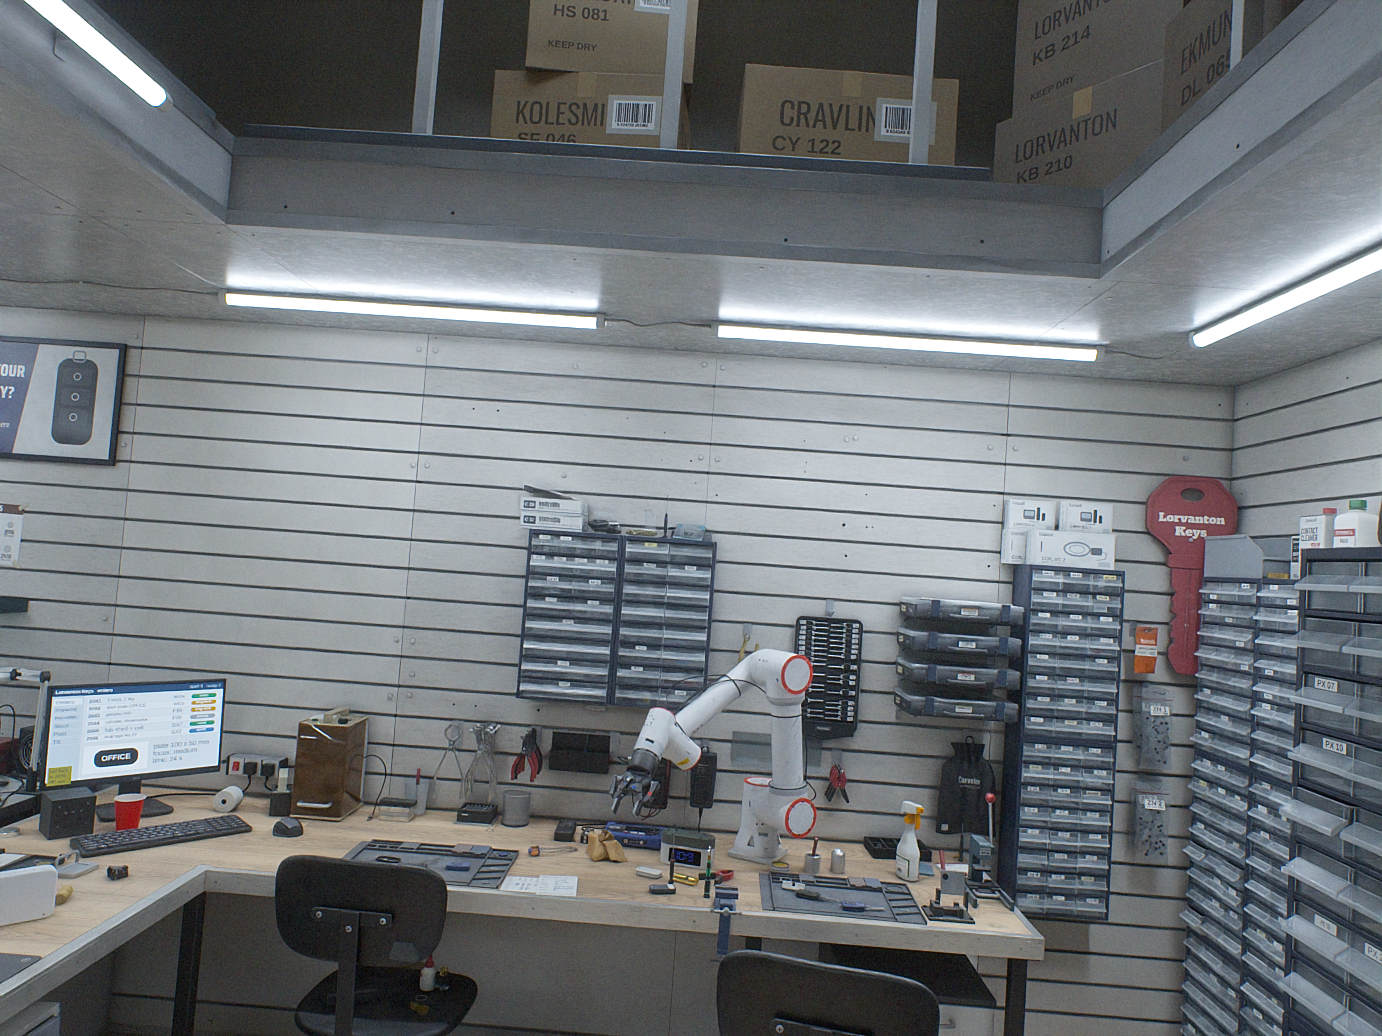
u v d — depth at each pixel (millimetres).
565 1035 3054
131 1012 3091
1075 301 2305
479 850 2666
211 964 3093
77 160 1858
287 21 3271
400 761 3112
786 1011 1758
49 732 2690
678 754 2564
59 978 1870
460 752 3109
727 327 2727
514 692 3115
